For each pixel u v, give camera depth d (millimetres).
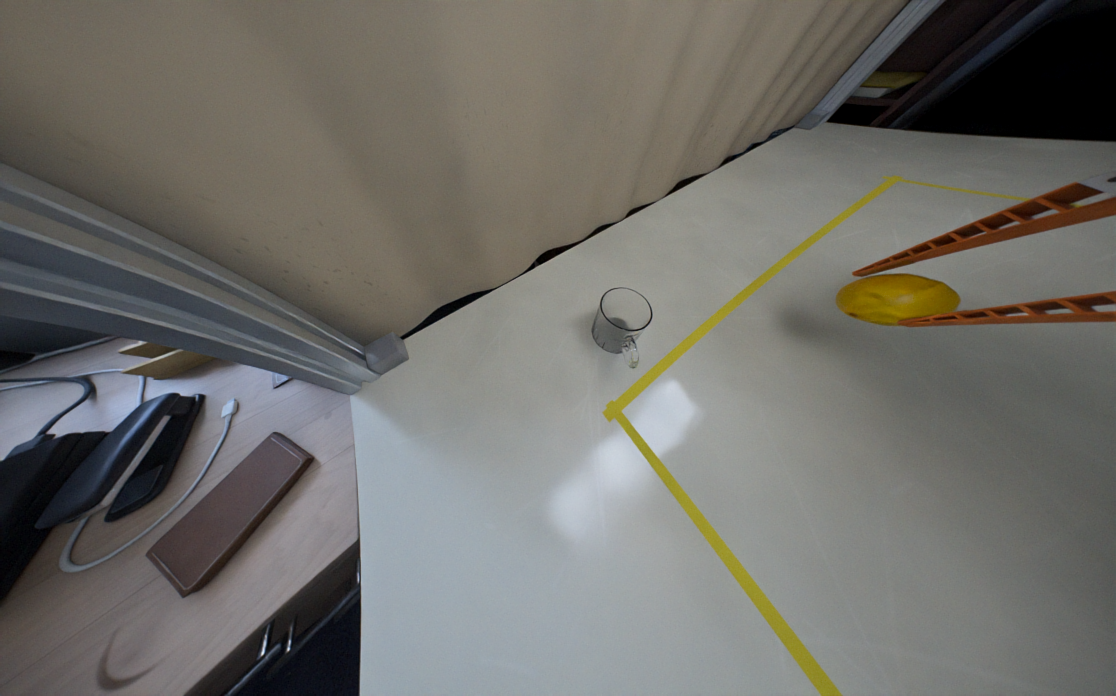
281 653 753
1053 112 888
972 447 282
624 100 340
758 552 232
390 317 341
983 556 240
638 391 311
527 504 250
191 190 172
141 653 310
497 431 290
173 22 145
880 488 259
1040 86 885
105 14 137
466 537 239
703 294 403
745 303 389
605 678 199
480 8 192
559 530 239
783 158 674
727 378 319
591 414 297
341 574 534
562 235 470
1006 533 249
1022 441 287
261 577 325
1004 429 293
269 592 318
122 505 376
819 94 741
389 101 197
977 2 991
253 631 306
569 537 236
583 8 238
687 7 295
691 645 206
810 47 543
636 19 277
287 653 483
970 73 1040
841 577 227
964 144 644
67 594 343
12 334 588
